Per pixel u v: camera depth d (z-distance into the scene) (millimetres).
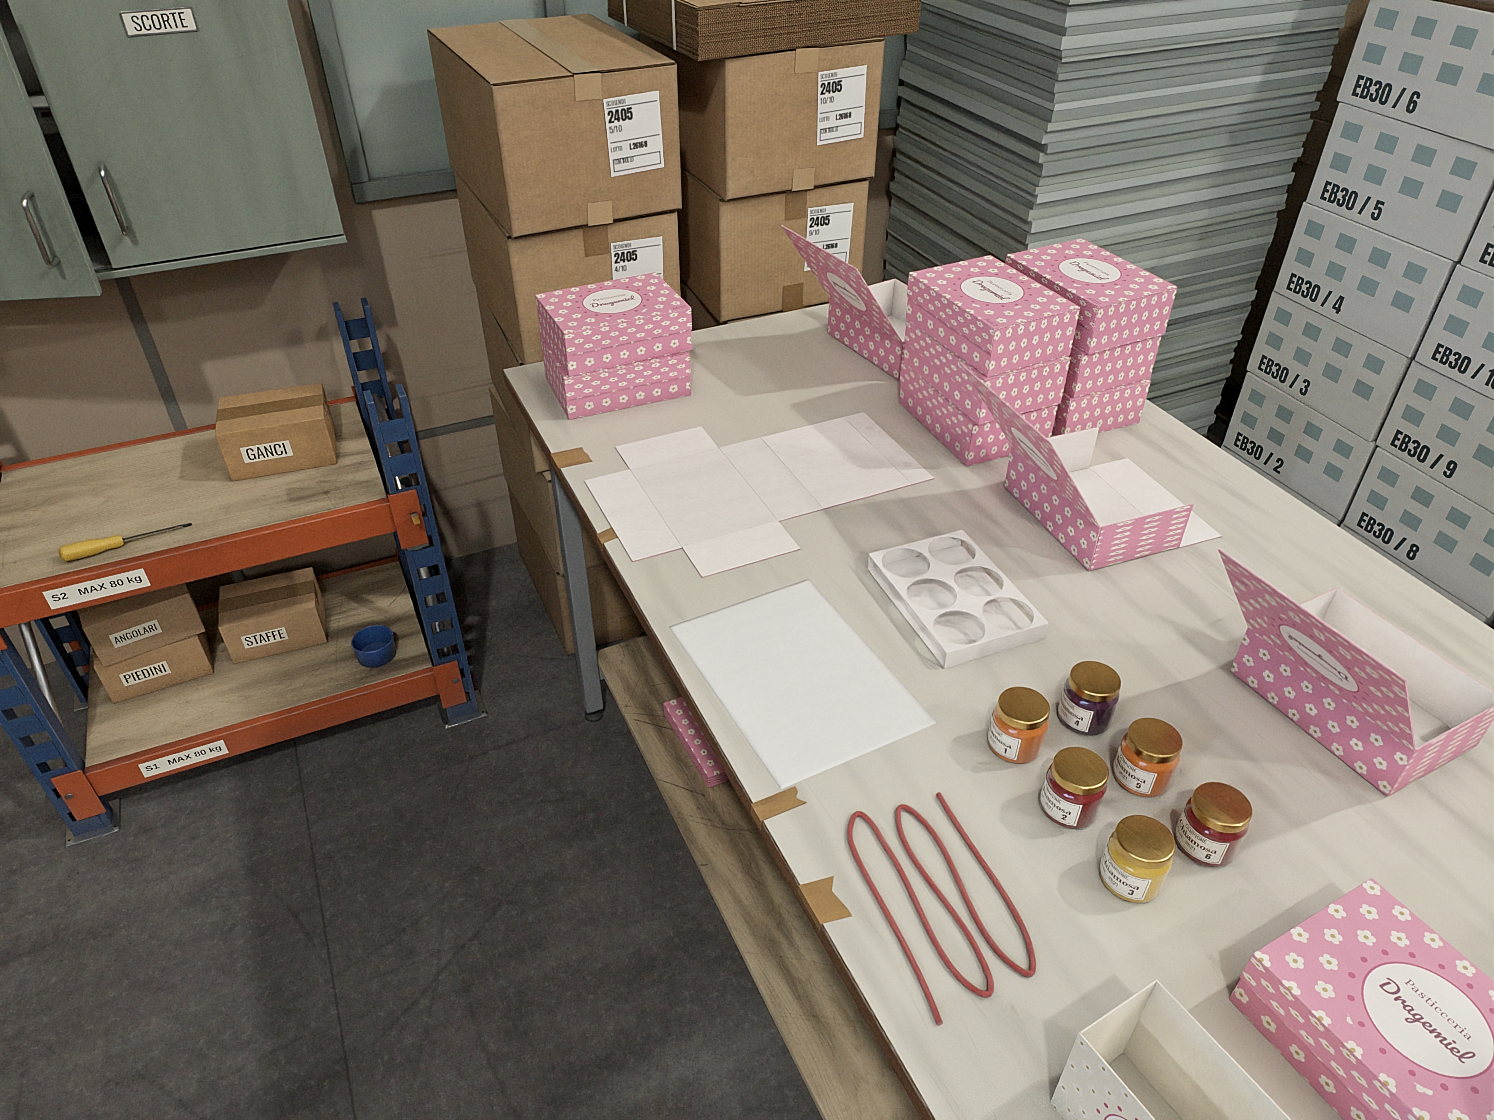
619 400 1769
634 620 2588
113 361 2212
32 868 2084
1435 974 892
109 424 2281
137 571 1872
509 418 2427
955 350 1599
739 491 1587
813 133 2040
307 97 1821
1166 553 1476
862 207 2193
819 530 1515
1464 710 1194
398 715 2411
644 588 1411
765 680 1275
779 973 1723
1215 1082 820
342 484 2059
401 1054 1795
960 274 1643
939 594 1401
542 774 2277
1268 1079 901
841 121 2050
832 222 2184
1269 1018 916
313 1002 1868
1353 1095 856
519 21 2087
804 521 1532
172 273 2163
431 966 1923
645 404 1795
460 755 2318
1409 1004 871
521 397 1811
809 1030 1648
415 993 1882
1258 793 1143
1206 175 2409
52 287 1753
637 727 2146
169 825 2167
